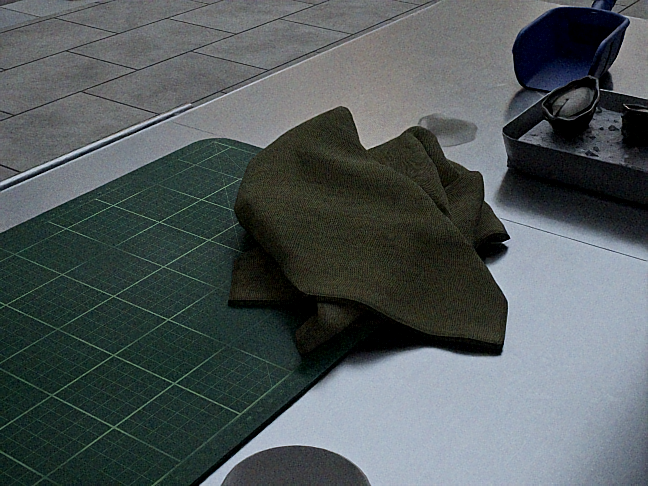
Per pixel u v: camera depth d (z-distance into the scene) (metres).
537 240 0.765
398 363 0.618
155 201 0.806
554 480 0.526
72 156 0.930
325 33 4.280
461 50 1.188
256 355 0.617
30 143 3.159
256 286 0.683
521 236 0.770
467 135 0.951
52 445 0.539
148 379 0.594
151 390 0.584
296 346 0.627
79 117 3.364
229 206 0.800
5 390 0.582
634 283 0.710
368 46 1.195
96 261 0.718
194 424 0.557
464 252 0.679
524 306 0.679
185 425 0.556
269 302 0.668
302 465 0.492
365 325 0.648
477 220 0.737
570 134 0.885
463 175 0.767
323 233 0.685
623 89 1.075
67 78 3.710
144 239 0.748
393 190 0.717
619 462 0.540
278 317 0.656
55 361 0.608
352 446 0.548
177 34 4.229
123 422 0.558
